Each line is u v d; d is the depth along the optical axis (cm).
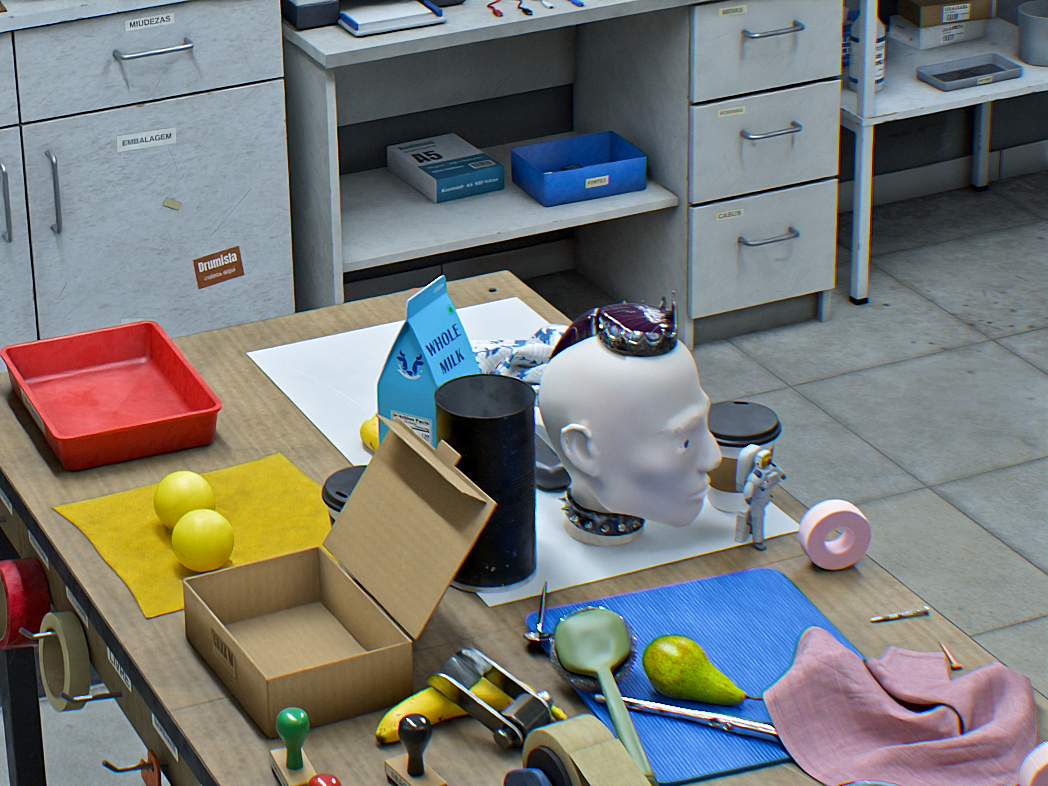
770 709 248.7
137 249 491.4
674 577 279.0
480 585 278.6
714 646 265.3
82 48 475.4
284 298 504.1
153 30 478.4
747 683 258.7
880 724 246.6
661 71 521.7
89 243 488.0
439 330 286.7
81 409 324.7
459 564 257.9
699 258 524.3
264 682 255.2
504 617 274.3
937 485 475.5
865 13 524.9
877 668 250.5
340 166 549.7
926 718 243.8
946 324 535.4
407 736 244.4
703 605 272.6
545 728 233.7
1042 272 554.6
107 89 479.4
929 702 245.3
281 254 500.9
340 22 496.7
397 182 541.1
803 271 533.1
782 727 248.1
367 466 276.2
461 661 258.9
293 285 503.9
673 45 515.3
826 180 528.4
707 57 510.0
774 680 258.8
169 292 496.3
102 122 481.1
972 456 484.3
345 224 523.1
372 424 309.9
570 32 553.1
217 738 257.8
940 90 543.6
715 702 254.9
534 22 494.5
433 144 545.1
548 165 538.3
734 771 245.9
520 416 272.6
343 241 515.5
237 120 489.2
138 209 488.9
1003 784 240.4
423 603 260.1
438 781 245.4
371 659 257.9
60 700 297.1
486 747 253.0
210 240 495.4
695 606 272.5
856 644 264.4
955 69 553.0
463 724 256.9
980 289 549.3
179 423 311.3
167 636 275.8
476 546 277.1
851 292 547.8
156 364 333.6
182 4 478.5
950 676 257.7
